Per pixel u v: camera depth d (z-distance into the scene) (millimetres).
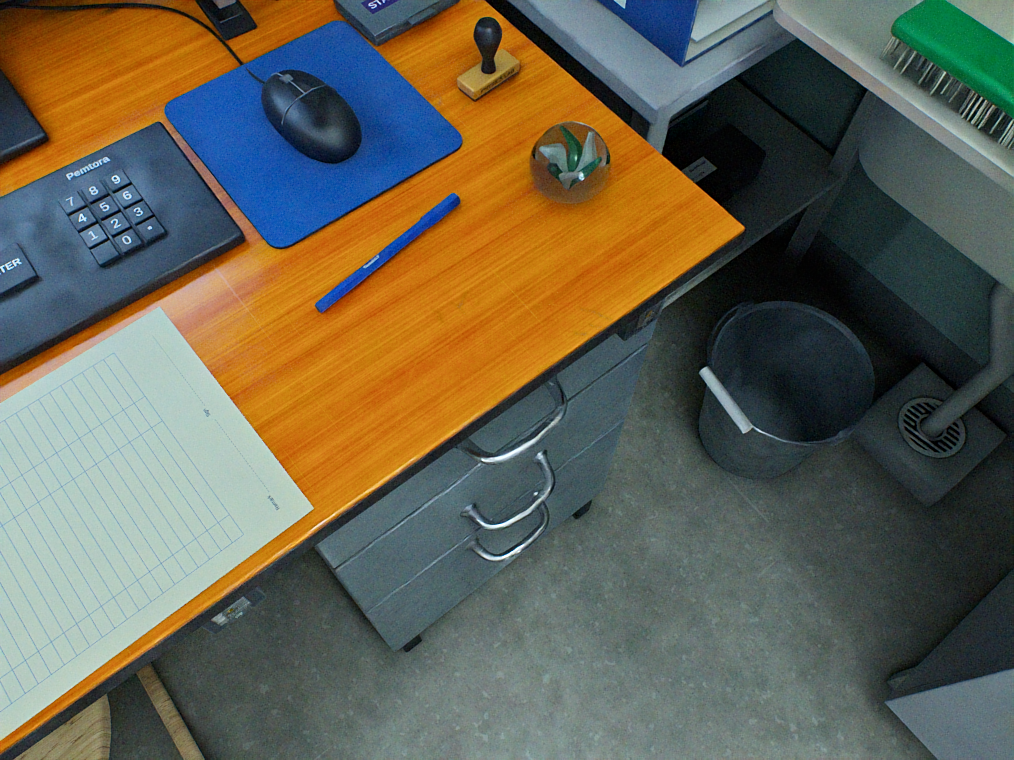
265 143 685
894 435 1344
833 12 642
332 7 770
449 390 582
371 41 746
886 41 628
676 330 1494
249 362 592
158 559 523
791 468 1369
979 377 1161
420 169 673
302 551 543
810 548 1306
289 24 759
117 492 544
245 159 677
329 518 538
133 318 609
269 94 670
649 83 726
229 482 548
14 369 588
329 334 603
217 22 750
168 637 506
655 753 1165
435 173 676
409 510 748
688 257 638
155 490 545
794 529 1320
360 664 1219
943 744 1049
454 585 1081
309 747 1166
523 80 727
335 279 626
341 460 557
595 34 755
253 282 624
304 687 1204
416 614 1062
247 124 695
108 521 535
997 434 1346
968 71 562
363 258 636
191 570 520
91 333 602
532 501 863
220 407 574
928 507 1339
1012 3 824
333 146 658
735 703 1197
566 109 711
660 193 668
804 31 636
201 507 540
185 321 608
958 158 687
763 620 1253
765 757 1164
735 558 1297
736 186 1234
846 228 1409
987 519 1330
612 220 654
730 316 1509
